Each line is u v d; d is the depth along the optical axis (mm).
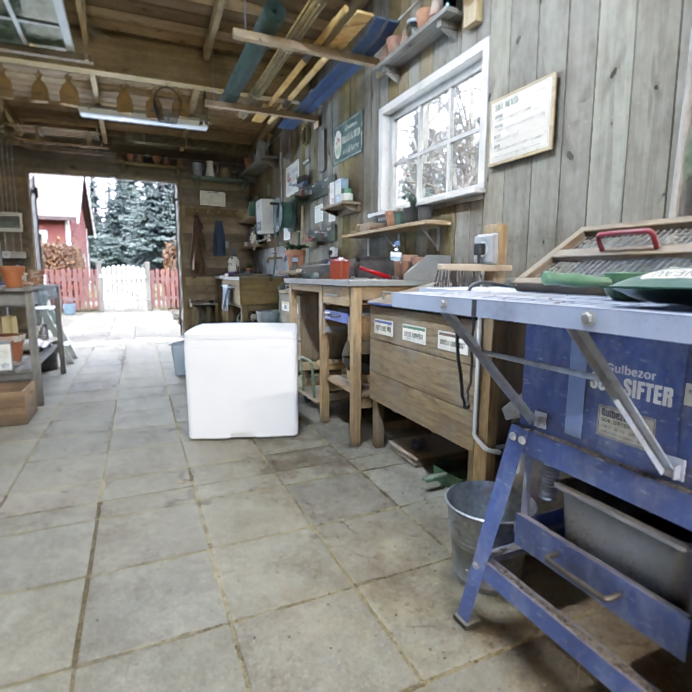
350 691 987
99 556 1459
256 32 2668
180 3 3248
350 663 1060
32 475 2044
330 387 2795
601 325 554
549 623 944
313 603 1256
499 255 1488
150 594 1287
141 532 1599
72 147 5590
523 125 1944
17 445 2402
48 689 983
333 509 1768
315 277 2888
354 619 1198
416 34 2442
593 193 1702
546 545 988
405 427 2455
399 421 2434
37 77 3855
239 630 1158
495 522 1099
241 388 2471
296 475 2067
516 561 1272
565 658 1072
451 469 2108
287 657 1076
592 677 1021
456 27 2320
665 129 1454
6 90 3765
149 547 1511
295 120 4224
